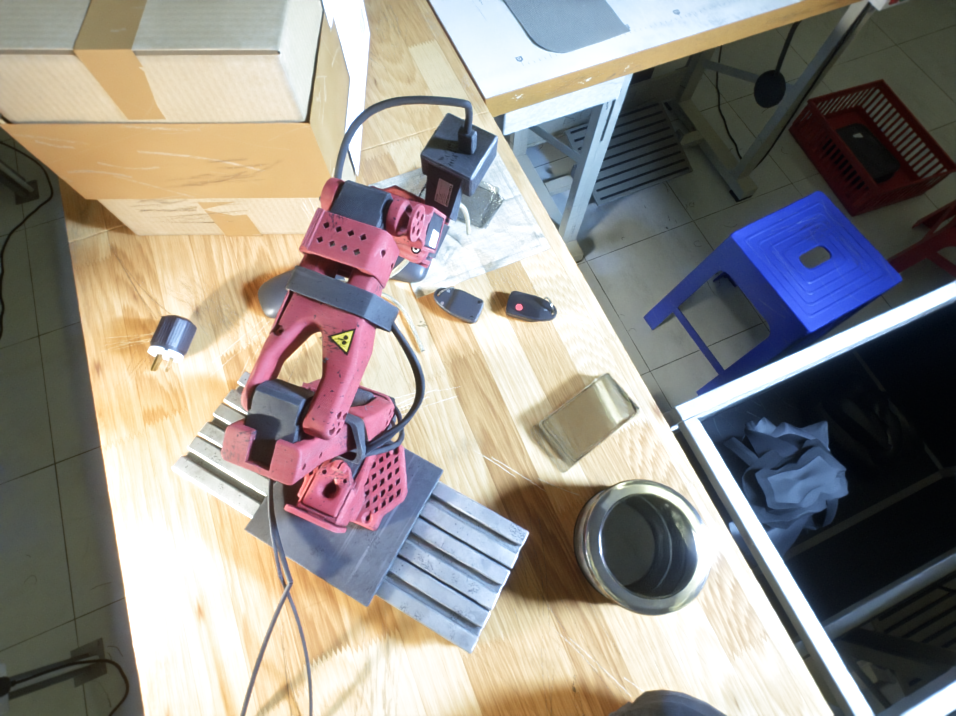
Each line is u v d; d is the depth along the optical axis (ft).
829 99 5.433
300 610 1.646
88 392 4.438
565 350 2.000
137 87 1.440
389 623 1.638
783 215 3.503
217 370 1.939
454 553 1.595
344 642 1.615
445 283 2.095
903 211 5.344
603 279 4.965
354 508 1.487
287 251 2.138
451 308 2.000
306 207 1.983
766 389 4.328
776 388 4.312
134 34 1.354
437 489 1.666
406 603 1.541
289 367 1.950
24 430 4.305
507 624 1.644
